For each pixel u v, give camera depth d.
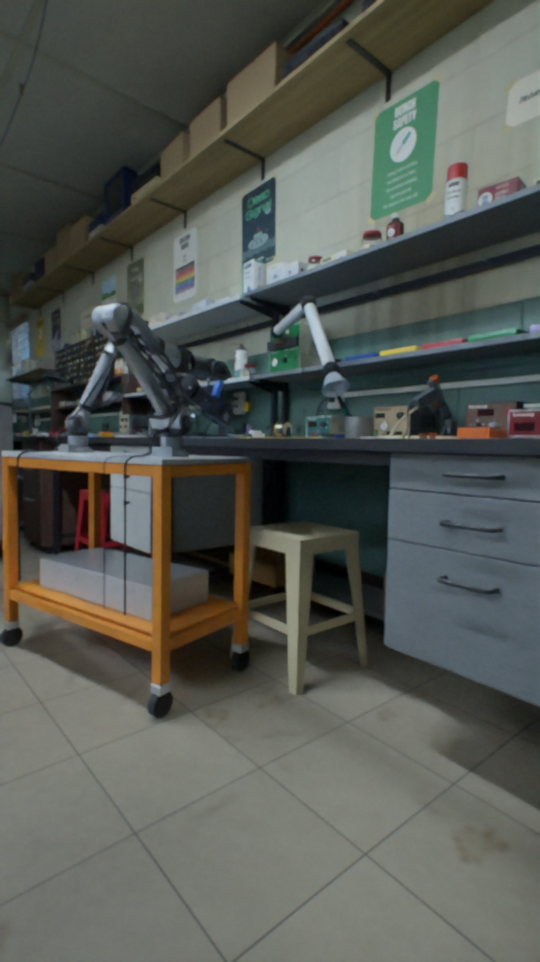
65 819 0.978
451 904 0.817
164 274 3.339
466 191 1.574
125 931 0.762
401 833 0.958
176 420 1.460
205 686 1.507
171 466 1.301
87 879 0.849
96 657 1.697
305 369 2.054
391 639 1.188
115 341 1.290
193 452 1.861
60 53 2.483
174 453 1.458
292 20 2.259
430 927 0.779
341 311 2.166
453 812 1.016
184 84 2.661
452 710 1.403
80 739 1.234
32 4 2.220
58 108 2.880
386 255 1.744
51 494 3.195
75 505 3.297
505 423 1.392
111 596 1.525
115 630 1.414
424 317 1.858
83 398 1.763
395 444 1.127
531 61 1.560
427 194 1.835
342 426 1.974
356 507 2.134
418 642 1.131
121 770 1.122
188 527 2.249
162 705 1.330
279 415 2.496
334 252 2.187
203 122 2.484
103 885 0.838
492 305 1.666
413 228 1.884
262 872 0.866
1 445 2.968
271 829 0.960
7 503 1.726
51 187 3.760
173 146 2.707
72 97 2.786
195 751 1.193
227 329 2.812
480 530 0.974
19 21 2.310
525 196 1.333
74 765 1.137
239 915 0.789
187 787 1.070
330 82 1.996
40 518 3.166
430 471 1.094
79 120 2.978
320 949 0.741
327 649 1.796
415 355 1.657
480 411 1.449
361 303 2.081
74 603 1.576
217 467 1.448
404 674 1.614
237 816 0.991
